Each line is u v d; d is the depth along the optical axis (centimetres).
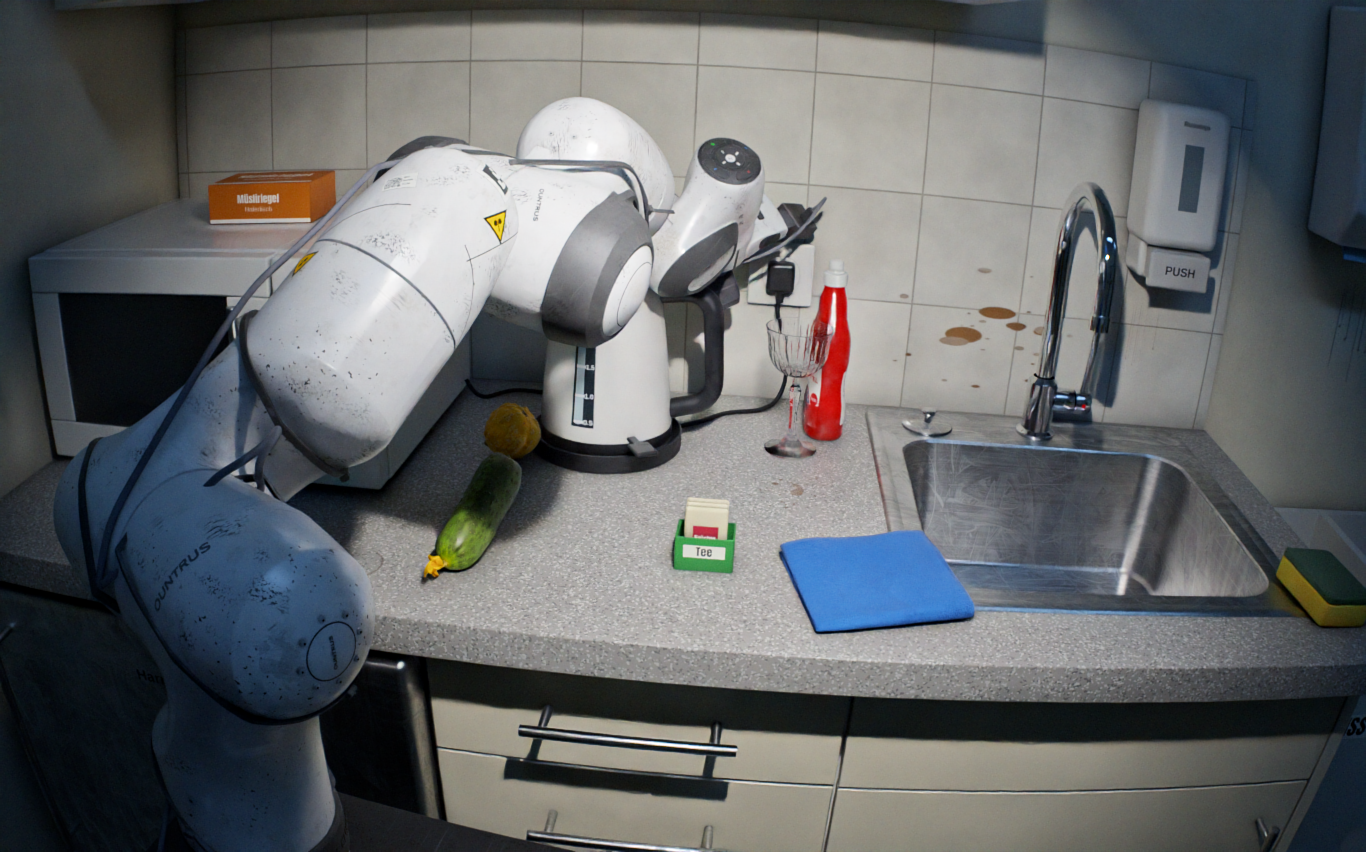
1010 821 95.9
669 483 115.9
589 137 73.6
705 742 94.5
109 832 105.6
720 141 106.5
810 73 125.6
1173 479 126.1
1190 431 137.8
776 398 138.4
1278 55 117.6
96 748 99.7
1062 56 121.3
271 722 46.3
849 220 132.3
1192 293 131.0
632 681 92.5
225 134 134.3
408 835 77.3
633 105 129.1
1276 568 99.2
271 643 43.9
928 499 132.7
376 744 93.6
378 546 99.0
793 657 85.3
